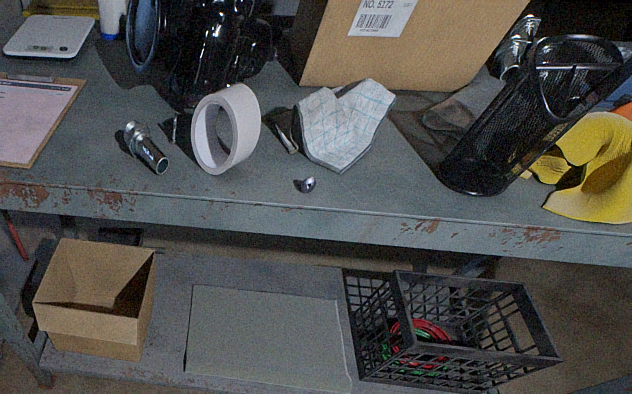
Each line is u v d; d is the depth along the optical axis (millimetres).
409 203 441
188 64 492
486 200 442
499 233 437
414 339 849
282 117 511
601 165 422
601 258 447
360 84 480
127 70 635
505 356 832
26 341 1003
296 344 1122
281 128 510
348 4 498
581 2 3055
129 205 487
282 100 573
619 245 427
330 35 531
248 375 1052
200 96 517
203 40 460
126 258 1038
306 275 1276
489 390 1045
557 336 1354
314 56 556
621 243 424
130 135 468
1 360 1337
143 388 1269
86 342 1041
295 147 495
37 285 1522
